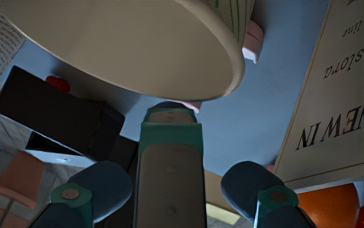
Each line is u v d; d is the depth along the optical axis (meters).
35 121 0.562
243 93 0.458
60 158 0.626
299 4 0.317
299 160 0.222
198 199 0.125
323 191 0.476
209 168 0.699
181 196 0.125
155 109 0.173
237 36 0.152
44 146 0.662
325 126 0.213
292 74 0.397
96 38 0.202
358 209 0.489
